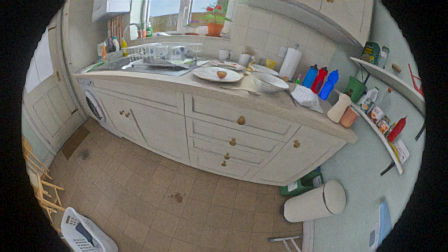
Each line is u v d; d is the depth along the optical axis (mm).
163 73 402
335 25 251
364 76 419
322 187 510
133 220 498
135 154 970
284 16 474
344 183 478
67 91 568
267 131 460
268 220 701
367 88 404
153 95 472
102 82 484
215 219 687
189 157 782
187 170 989
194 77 409
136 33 763
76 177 463
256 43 669
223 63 648
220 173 850
